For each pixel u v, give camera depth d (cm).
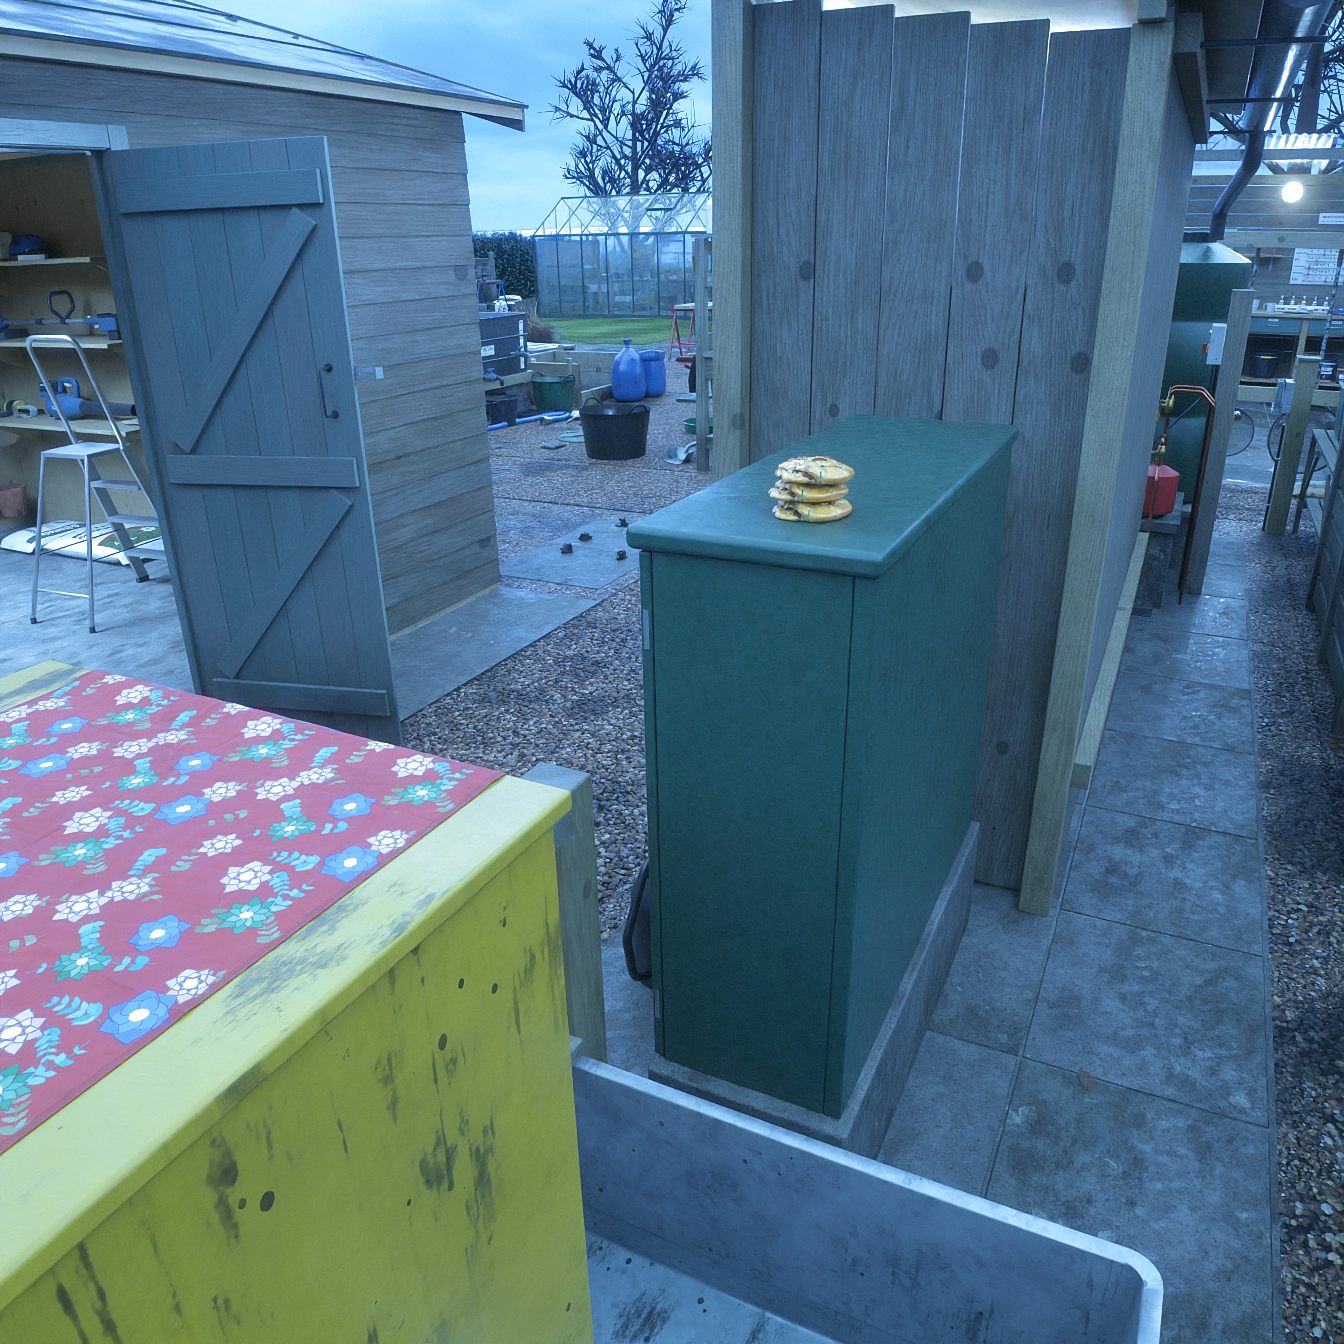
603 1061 168.5
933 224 218.8
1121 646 319.3
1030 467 228.1
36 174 549.5
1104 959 244.9
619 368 1065.2
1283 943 248.9
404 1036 54.8
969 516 179.3
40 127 277.1
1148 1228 177.0
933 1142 196.2
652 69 3278.4
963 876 235.6
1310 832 294.8
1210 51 258.3
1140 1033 221.6
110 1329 39.8
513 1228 69.6
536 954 66.4
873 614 130.6
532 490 712.0
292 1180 48.4
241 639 349.2
